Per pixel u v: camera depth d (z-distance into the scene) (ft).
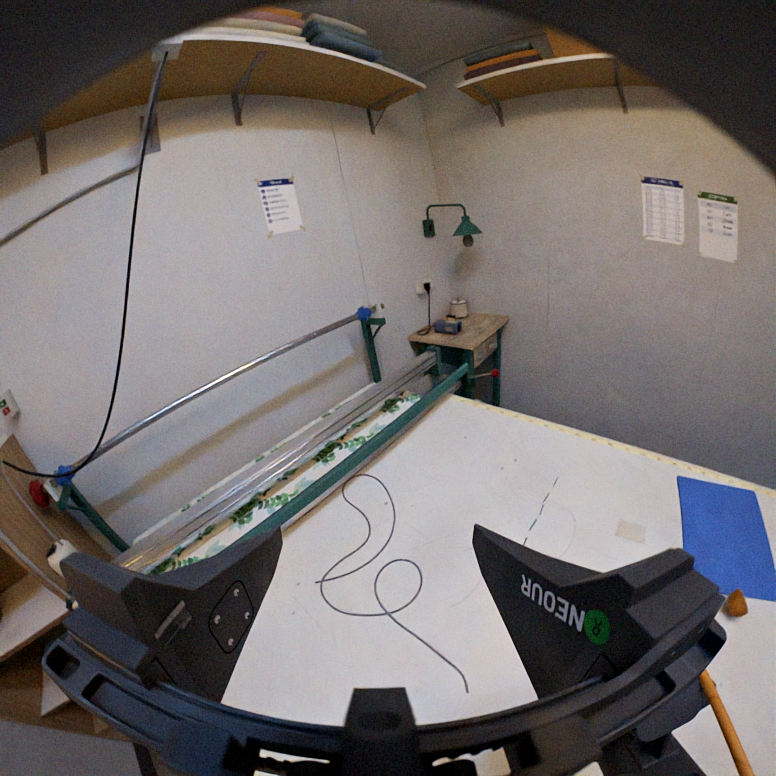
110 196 1.491
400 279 4.595
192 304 2.458
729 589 0.572
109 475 2.055
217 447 2.988
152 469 2.429
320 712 0.830
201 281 2.464
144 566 1.447
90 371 1.806
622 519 1.408
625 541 1.269
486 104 3.132
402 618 1.289
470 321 5.128
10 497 0.836
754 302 1.626
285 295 3.220
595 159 2.620
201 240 2.334
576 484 1.791
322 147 2.926
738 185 1.118
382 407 3.294
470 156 3.934
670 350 3.098
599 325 3.902
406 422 2.593
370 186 3.655
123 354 2.040
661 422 3.601
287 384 3.535
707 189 1.556
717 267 1.976
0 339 0.966
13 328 1.070
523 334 5.062
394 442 2.712
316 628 1.284
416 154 4.118
